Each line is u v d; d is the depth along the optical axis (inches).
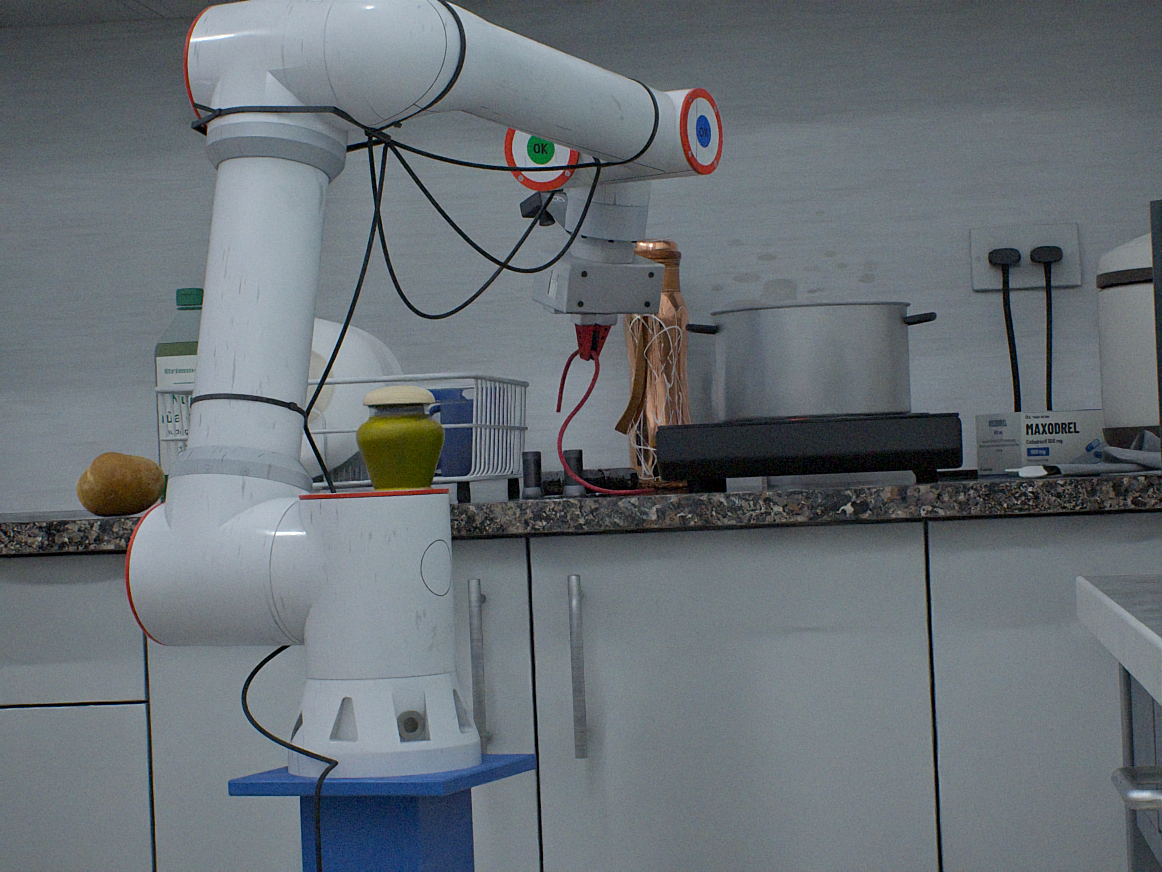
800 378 112.41
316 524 86.37
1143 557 104.05
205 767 107.75
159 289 130.74
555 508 104.79
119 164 130.98
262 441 89.94
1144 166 125.99
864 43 127.35
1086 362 126.21
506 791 106.51
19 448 131.40
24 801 108.50
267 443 90.01
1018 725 104.50
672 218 128.23
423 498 86.36
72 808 108.29
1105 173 126.17
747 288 127.84
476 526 105.10
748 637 105.58
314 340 114.99
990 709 104.61
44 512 129.67
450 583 87.47
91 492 108.59
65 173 131.25
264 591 87.30
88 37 131.17
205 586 88.34
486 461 114.76
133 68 130.94
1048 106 126.46
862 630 105.13
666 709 105.89
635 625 106.03
